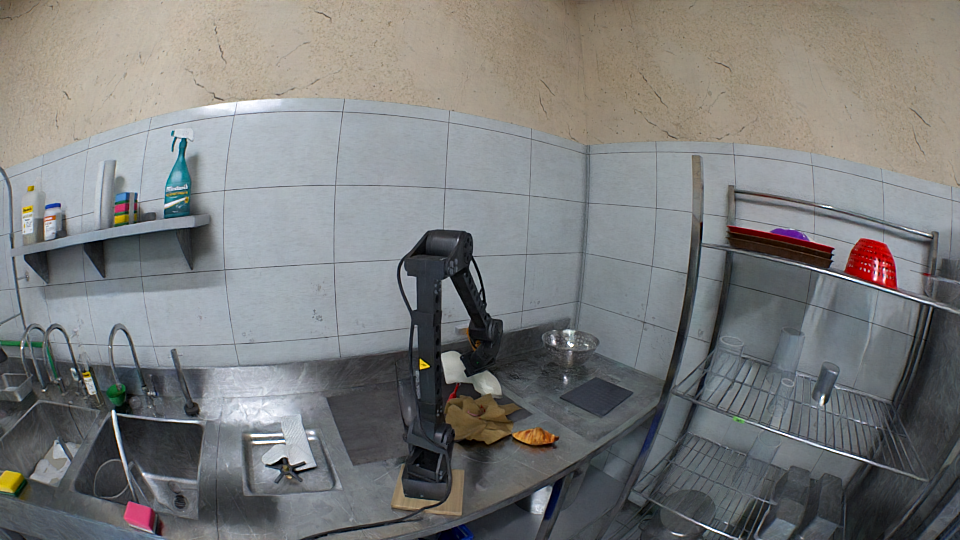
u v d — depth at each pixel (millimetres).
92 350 413
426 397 623
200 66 587
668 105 1124
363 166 1030
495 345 1023
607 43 1316
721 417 960
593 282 1612
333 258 1031
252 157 813
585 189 1607
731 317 974
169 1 330
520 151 1355
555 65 1389
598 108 1467
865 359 330
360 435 843
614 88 1357
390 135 1057
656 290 1299
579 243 1639
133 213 508
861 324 377
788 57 489
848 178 405
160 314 672
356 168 1018
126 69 334
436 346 605
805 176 609
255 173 831
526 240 1448
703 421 1038
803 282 668
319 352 1046
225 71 662
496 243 1366
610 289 1523
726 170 945
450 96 1147
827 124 437
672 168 1173
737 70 758
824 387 418
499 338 1049
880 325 278
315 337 1031
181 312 730
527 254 1464
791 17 358
